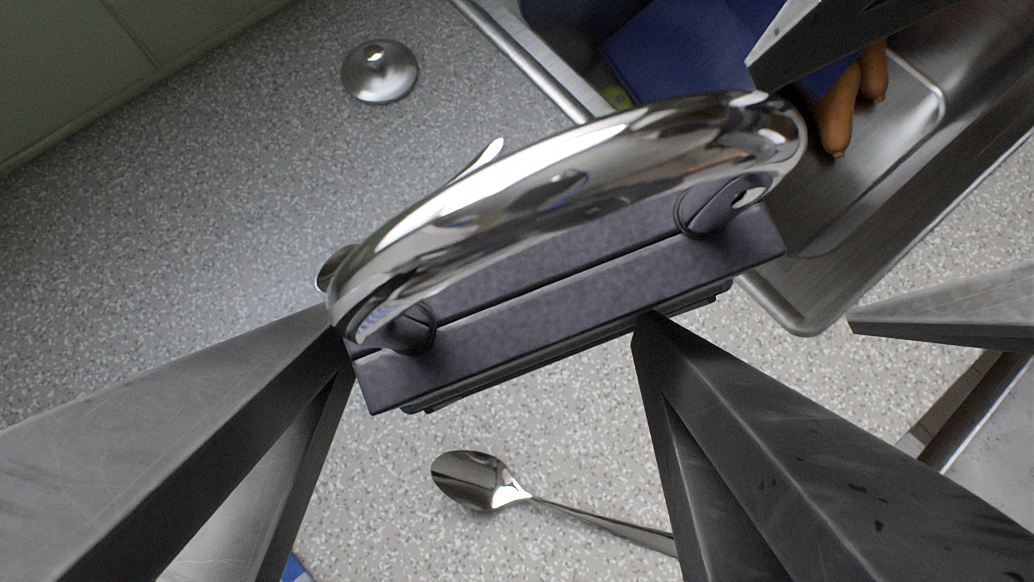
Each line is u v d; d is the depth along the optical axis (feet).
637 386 1.440
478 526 1.340
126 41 1.569
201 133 1.658
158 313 1.494
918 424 4.363
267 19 1.782
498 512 1.349
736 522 0.283
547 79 1.702
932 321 0.243
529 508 1.352
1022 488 1.493
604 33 2.367
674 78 2.071
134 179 1.612
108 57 1.569
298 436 0.293
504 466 1.363
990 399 1.600
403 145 1.648
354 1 1.804
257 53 1.743
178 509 0.185
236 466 0.219
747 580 0.266
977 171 1.613
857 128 2.397
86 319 1.488
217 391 0.225
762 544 0.277
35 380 1.440
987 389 1.673
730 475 0.246
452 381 0.272
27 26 1.390
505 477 1.363
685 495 0.292
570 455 1.389
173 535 0.184
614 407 1.424
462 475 1.343
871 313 0.262
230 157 1.634
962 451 1.520
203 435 0.198
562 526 1.340
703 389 0.272
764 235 0.275
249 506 0.270
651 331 0.343
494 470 1.364
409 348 0.257
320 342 0.285
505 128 1.666
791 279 1.519
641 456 1.389
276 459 0.285
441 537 1.332
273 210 1.584
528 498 1.327
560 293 0.275
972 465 1.510
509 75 1.722
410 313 0.226
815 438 0.228
